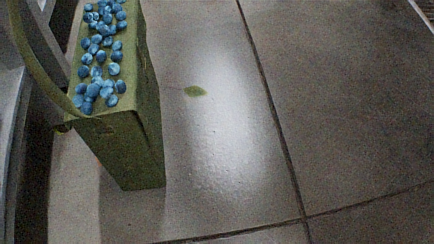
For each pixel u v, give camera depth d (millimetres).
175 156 606
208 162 596
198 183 575
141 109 395
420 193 529
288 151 598
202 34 776
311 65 706
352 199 538
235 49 743
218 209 548
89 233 532
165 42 769
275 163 587
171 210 551
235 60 725
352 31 763
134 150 444
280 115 641
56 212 554
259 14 806
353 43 740
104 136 392
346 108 641
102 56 398
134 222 542
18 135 431
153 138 482
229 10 821
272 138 615
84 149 624
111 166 478
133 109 365
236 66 715
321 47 735
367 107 639
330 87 671
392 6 822
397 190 538
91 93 354
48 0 580
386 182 549
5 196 364
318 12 804
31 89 519
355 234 505
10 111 420
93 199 567
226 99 669
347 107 642
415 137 593
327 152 591
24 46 202
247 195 558
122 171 494
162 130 638
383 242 490
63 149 627
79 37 440
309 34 760
